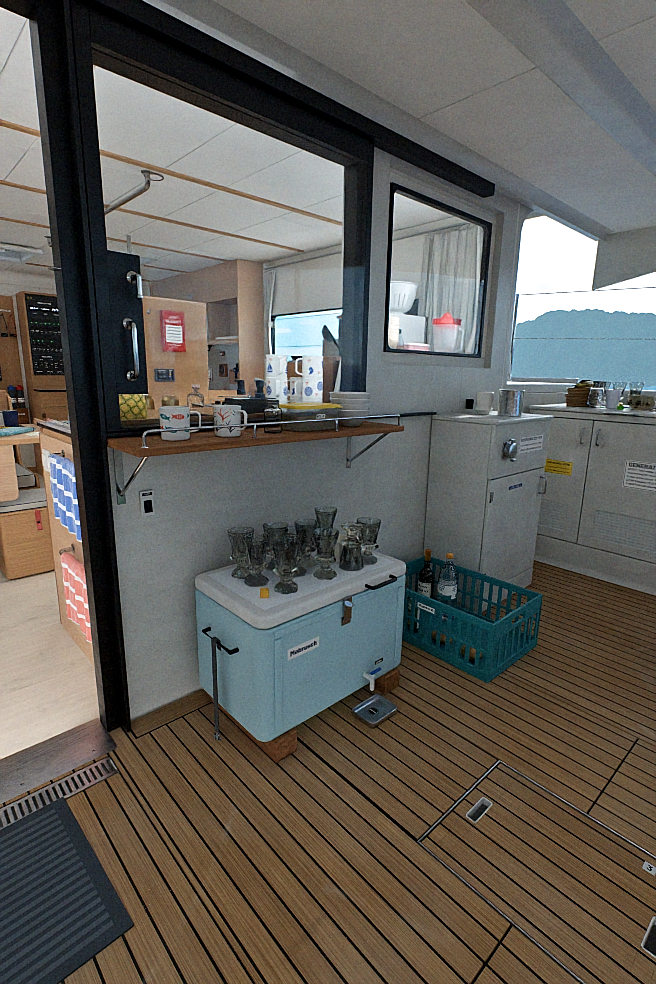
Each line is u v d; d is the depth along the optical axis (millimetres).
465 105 1753
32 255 4001
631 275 3218
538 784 1402
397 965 966
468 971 958
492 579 2219
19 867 1133
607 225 3097
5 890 1084
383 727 1614
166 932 1014
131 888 1098
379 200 1942
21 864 1140
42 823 1243
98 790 1351
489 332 2687
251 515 1797
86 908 1050
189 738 1548
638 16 1305
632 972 964
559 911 1072
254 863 1160
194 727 1596
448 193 2277
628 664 1999
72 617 1784
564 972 960
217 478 1673
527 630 2135
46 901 1063
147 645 1608
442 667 1952
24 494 2801
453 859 1182
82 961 957
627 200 2655
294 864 1159
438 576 2530
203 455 1622
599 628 2281
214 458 1651
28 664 1914
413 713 1684
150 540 1550
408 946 998
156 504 1542
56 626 2198
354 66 1543
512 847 1215
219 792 1353
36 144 2064
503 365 2801
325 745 1531
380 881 1125
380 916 1052
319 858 1175
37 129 1933
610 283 3314
